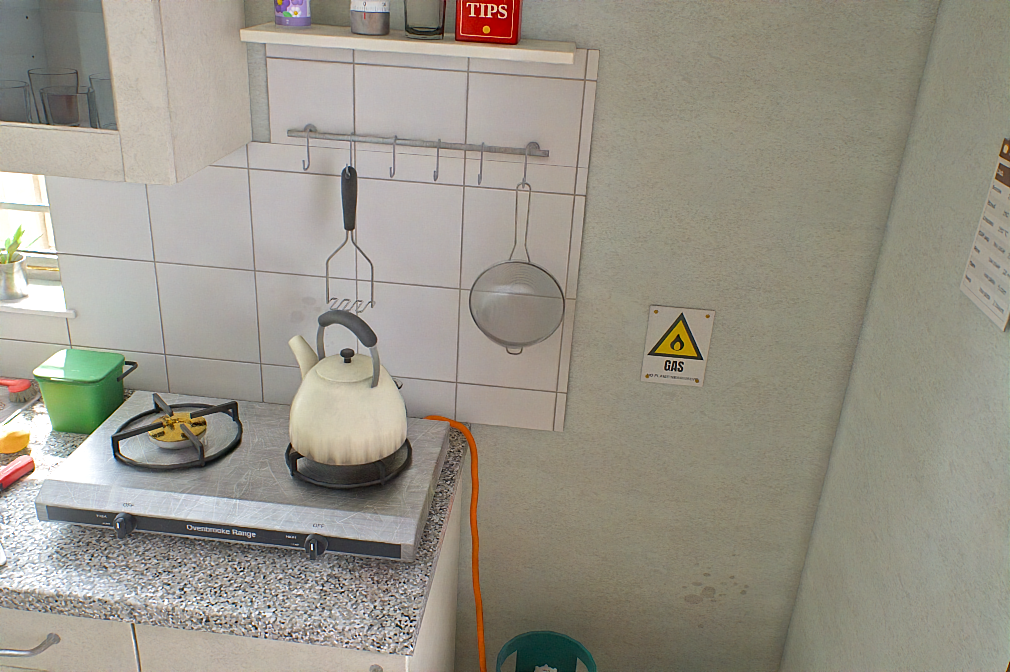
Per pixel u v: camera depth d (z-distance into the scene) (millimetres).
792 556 1847
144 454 1464
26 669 1384
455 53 1350
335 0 1490
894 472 1409
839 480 1675
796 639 1858
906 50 1432
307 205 1634
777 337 1654
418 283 1675
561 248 1618
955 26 1332
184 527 1354
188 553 1373
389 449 1422
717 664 1984
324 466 1461
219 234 1675
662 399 1730
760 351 1669
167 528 1358
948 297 1269
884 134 1488
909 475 1349
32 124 1288
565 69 1490
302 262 1681
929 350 1318
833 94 1470
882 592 1413
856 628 1514
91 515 1363
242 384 1804
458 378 1748
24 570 1317
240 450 1493
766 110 1491
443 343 1720
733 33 1448
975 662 1094
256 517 1349
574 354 1710
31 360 1832
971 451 1156
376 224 1635
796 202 1549
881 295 1541
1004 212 1115
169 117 1276
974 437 1151
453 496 1594
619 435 1772
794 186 1538
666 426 1754
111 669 1365
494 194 1590
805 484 1775
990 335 1133
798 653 1834
